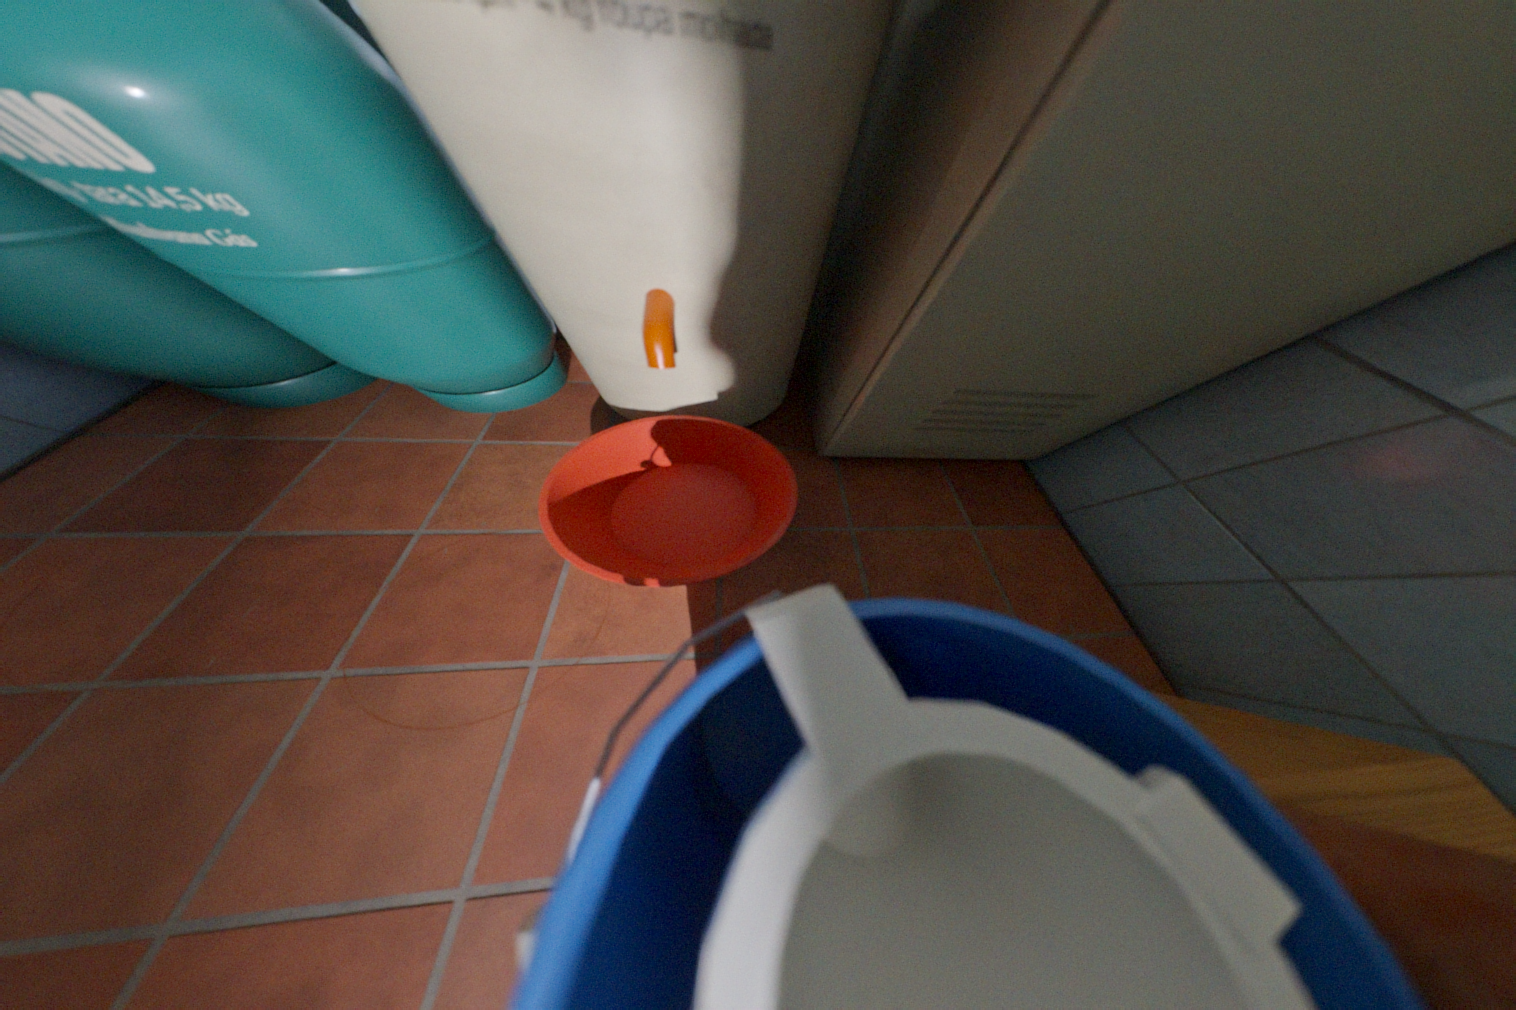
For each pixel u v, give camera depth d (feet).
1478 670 0.704
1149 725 0.437
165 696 0.914
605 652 1.079
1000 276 0.695
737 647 0.424
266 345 1.286
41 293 0.935
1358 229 0.624
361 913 0.733
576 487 1.170
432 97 0.566
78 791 0.798
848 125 0.680
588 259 0.754
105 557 1.106
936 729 0.367
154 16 0.560
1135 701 0.431
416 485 1.375
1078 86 0.435
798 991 0.325
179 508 1.226
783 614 0.421
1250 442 1.014
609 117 0.521
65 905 0.703
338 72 0.712
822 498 1.534
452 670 1.013
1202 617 1.114
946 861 0.498
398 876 0.768
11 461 1.243
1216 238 0.632
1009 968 0.384
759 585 1.260
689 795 0.703
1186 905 0.308
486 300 1.173
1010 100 0.527
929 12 0.747
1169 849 0.323
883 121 0.971
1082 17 0.419
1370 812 0.526
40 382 1.294
